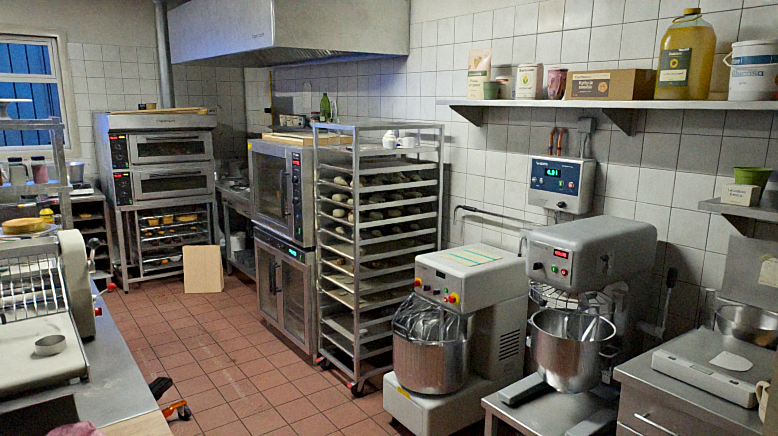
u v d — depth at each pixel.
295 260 3.420
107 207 5.144
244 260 4.935
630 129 2.274
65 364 1.425
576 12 2.427
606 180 2.407
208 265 4.785
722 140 2.003
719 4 1.957
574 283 1.915
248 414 2.966
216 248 4.774
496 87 2.575
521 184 2.807
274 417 2.940
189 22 4.023
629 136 2.293
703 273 2.115
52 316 1.733
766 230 1.923
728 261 2.032
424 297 2.899
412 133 3.504
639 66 2.222
